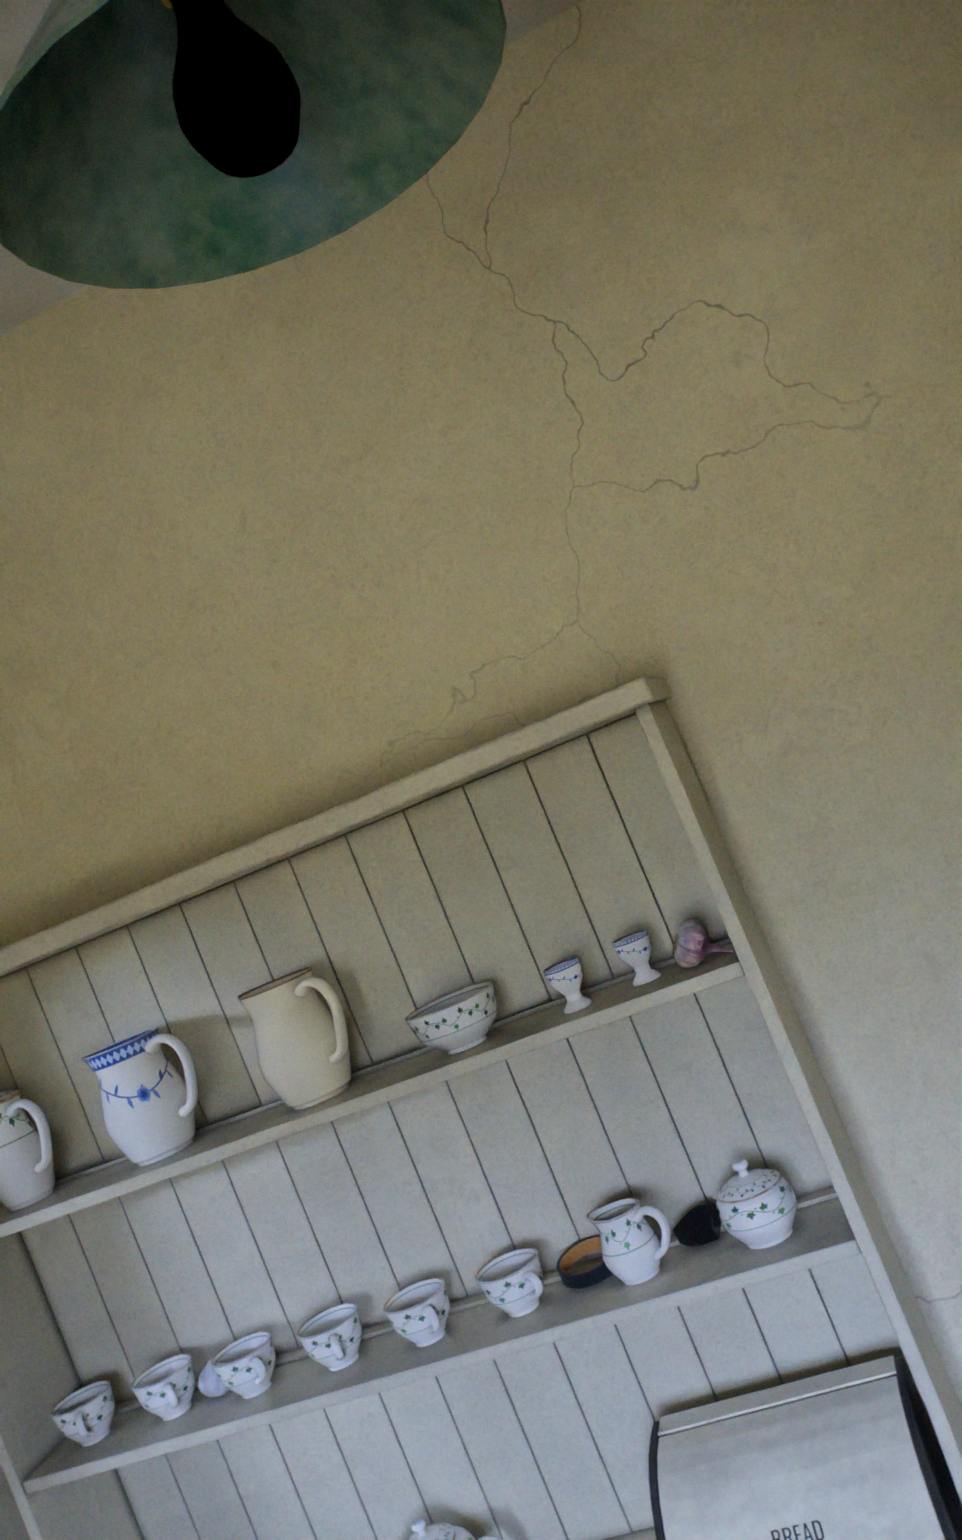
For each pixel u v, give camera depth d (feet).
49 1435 6.051
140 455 6.062
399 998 5.802
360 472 5.810
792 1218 5.057
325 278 5.778
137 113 2.178
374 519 5.811
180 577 6.061
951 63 5.094
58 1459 5.887
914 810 5.349
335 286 5.770
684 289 5.407
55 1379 6.225
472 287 5.622
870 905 5.421
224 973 6.001
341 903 5.833
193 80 1.920
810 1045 5.527
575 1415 5.755
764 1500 4.841
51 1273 6.355
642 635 5.562
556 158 5.492
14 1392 5.956
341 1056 5.446
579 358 5.535
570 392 5.555
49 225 2.108
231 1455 6.192
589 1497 5.769
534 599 5.664
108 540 6.136
